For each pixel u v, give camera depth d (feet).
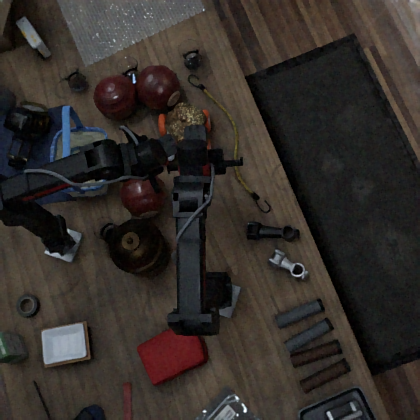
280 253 5.208
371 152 8.398
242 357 5.183
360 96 8.629
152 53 6.069
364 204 8.220
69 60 6.182
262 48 9.058
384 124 8.473
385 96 8.593
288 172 8.489
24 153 5.976
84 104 6.027
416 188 8.178
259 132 5.692
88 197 5.763
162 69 5.602
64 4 6.367
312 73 8.823
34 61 6.237
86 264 5.593
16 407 5.341
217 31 6.031
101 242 5.628
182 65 5.987
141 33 6.146
